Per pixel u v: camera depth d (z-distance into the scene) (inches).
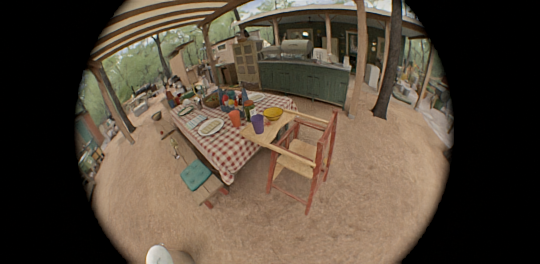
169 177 60.73
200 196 34.21
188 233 35.80
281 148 31.40
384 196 35.16
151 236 29.81
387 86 62.64
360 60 56.58
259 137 34.64
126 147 93.09
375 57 143.34
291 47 92.23
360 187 43.44
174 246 29.30
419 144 46.43
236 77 175.61
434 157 32.51
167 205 45.82
